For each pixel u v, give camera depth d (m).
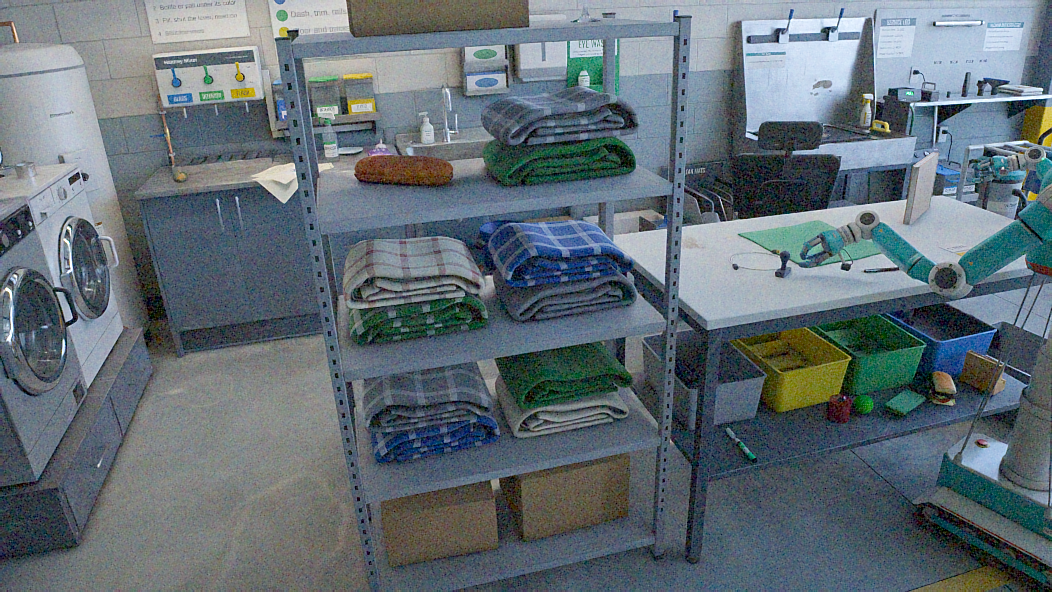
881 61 4.706
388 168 1.813
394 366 1.725
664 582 2.141
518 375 2.053
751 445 2.235
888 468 2.590
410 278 1.793
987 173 2.507
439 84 4.032
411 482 1.891
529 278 1.858
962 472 2.216
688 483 2.572
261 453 2.844
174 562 2.283
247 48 3.563
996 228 2.418
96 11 3.438
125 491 2.635
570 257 1.887
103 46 3.507
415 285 1.785
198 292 3.548
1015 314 3.730
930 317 2.788
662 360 1.952
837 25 4.417
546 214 4.515
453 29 1.554
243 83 3.620
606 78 2.066
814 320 1.966
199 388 3.350
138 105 3.657
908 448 2.695
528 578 2.181
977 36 4.831
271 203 3.477
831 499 2.450
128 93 3.622
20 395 2.232
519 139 1.710
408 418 1.932
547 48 3.983
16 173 2.768
